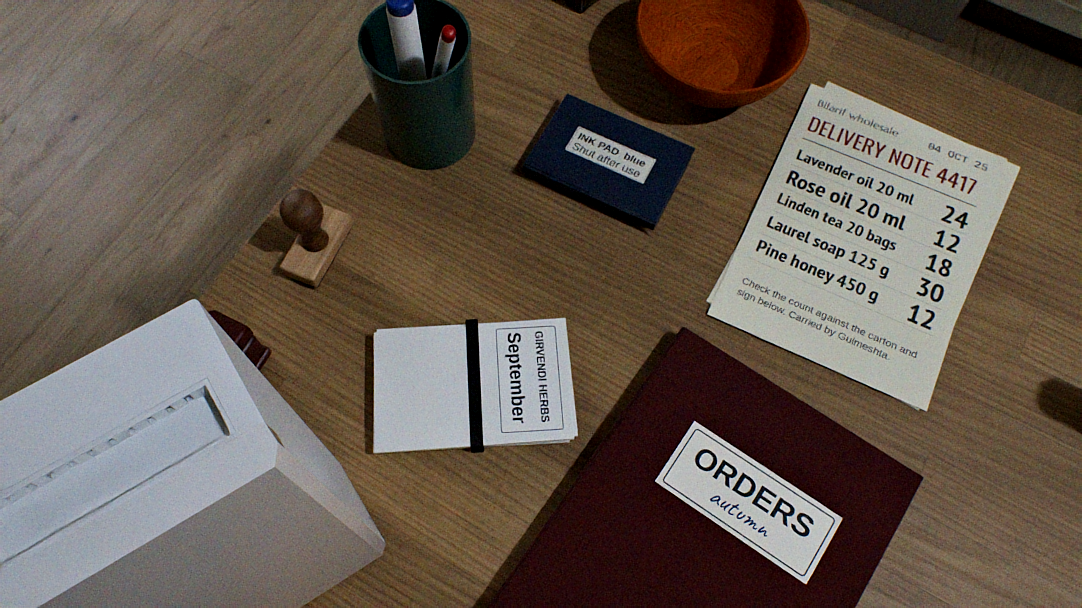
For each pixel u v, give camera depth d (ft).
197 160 5.464
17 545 0.827
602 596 1.494
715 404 1.637
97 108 5.618
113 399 0.865
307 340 1.739
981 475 1.641
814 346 1.737
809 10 2.102
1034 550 1.586
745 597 1.496
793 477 1.582
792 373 1.721
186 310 0.905
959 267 1.813
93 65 5.758
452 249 1.826
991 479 1.639
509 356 1.681
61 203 5.327
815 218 1.857
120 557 0.838
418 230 1.843
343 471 1.589
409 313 1.765
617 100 1.987
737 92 1.784
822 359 1.725
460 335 1.700
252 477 0.869
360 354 1.728
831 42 2.063
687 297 1.786
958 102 1.995
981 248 1.836
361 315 1.762
